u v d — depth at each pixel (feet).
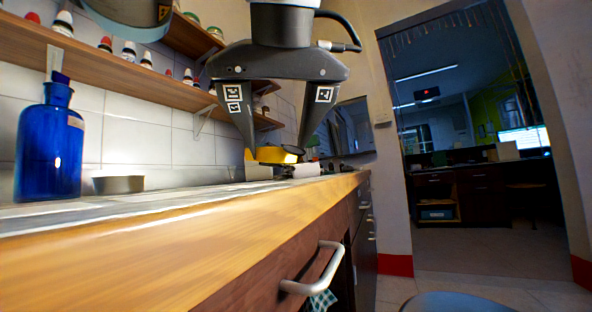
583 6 2.292
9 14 0.692
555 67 2.492
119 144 1.469
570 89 2.393
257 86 3.295
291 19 0.379
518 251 3.665
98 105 1.352
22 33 0.762
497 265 3.343
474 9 5.684
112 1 0.291
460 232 5.347
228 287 0.300
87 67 1.101
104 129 1.377
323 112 0.646
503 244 4.107
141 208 0.210
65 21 0.962
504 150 5.302
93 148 1.296
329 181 0.758
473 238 4.768
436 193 7.359
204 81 2.454
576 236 2.391
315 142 2.772
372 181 4.129
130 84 1.393
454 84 12.096
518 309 2.228
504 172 6.115
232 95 0.548
